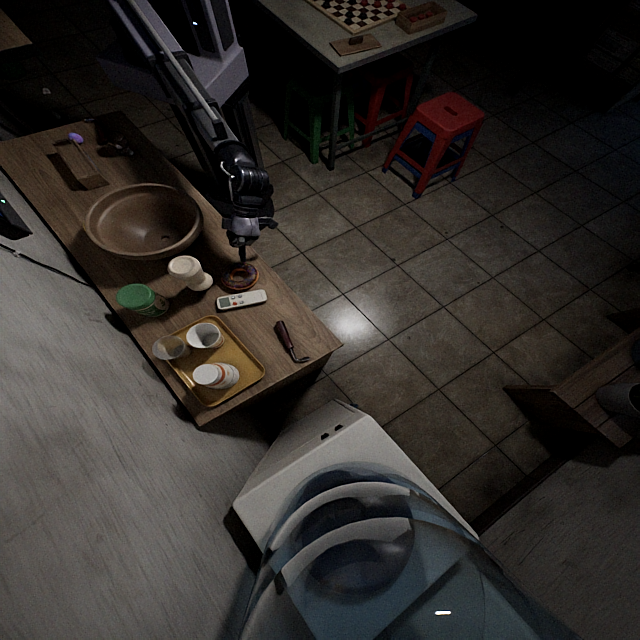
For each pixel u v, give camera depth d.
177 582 0.394
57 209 0.947
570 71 2.484
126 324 0.825
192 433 0.716
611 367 1.235
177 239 0.920
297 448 0.686
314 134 1.867
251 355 0.798
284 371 0.799
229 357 0.802
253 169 0.674
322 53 1.350
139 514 0.415
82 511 0.352
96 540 0.343
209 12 0.880
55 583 0.286
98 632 0.287
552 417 1.395
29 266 0.666
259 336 0.830
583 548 1.002
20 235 0.437
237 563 0.517
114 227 0.860
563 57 2.597
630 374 1.229
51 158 1.017
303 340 0.832
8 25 0.936
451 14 1.488
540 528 1.148
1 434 0.340
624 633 0.755
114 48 0.996
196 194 0.996
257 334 0.832
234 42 1.006
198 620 0.383
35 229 0.855
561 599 0.906
